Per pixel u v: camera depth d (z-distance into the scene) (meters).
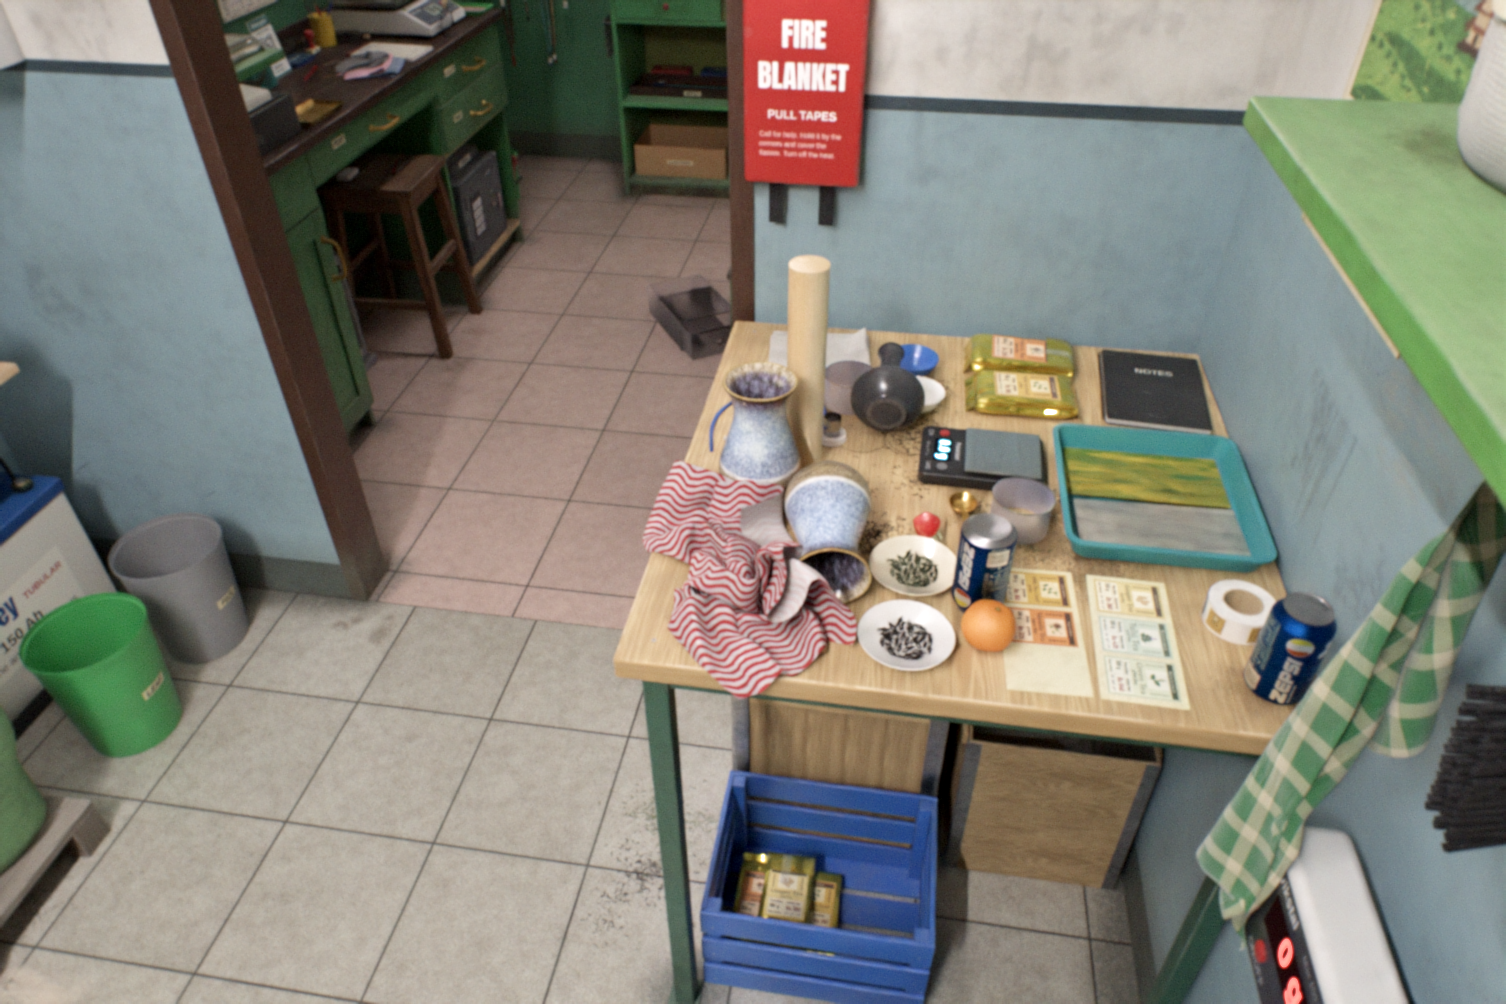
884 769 1.749
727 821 1.732
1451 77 0.954
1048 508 1.312
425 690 2.203
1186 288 1.638
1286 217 1.346
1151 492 1.364
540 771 2.034
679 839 1.375
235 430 2.159
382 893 1.826
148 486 2.308
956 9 1.442
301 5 3.221
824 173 1.575
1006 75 1.485
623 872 1.857
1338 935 0.860
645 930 1.768
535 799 1.982
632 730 2.114
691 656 1.136
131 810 1.967
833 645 1.155
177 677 2.236
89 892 1.831
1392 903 0.926
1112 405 1.526
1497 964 0.770
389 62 2.924
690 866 1.866
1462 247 0.437
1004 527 1.135
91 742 2.042
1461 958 0.816
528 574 2.497
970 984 1.691
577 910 1.798
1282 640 1.030
